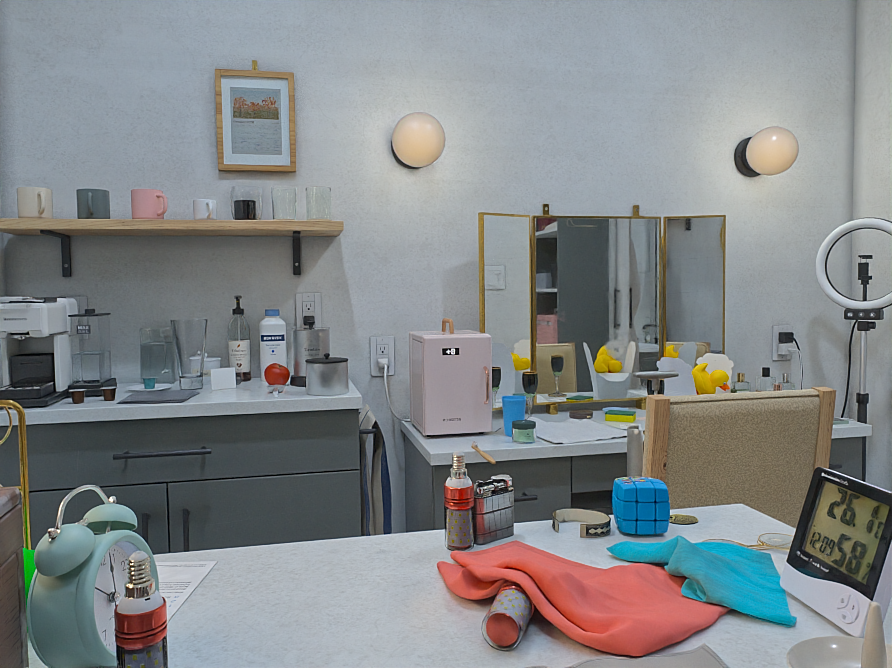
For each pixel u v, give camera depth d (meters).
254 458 1.630
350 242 2.069
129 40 1.915
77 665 0.476
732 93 2.307
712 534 0.755
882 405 2.325
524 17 2.145
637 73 2.233
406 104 2.083
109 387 1.635
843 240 2.425
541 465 1.760
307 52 2.015
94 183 1.914
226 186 1.987
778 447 1.518
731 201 2.326
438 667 0.497
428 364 1.814
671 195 2.279
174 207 1.961
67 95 1.889
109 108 1.913
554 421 2.056
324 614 0.581
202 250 1.982
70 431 1.543
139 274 1.950
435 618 0.571
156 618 0.446
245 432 1.622
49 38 1.873
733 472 1.510
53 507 1.543
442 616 0.574
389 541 0.747
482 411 1.851
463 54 2.111
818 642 0.495
